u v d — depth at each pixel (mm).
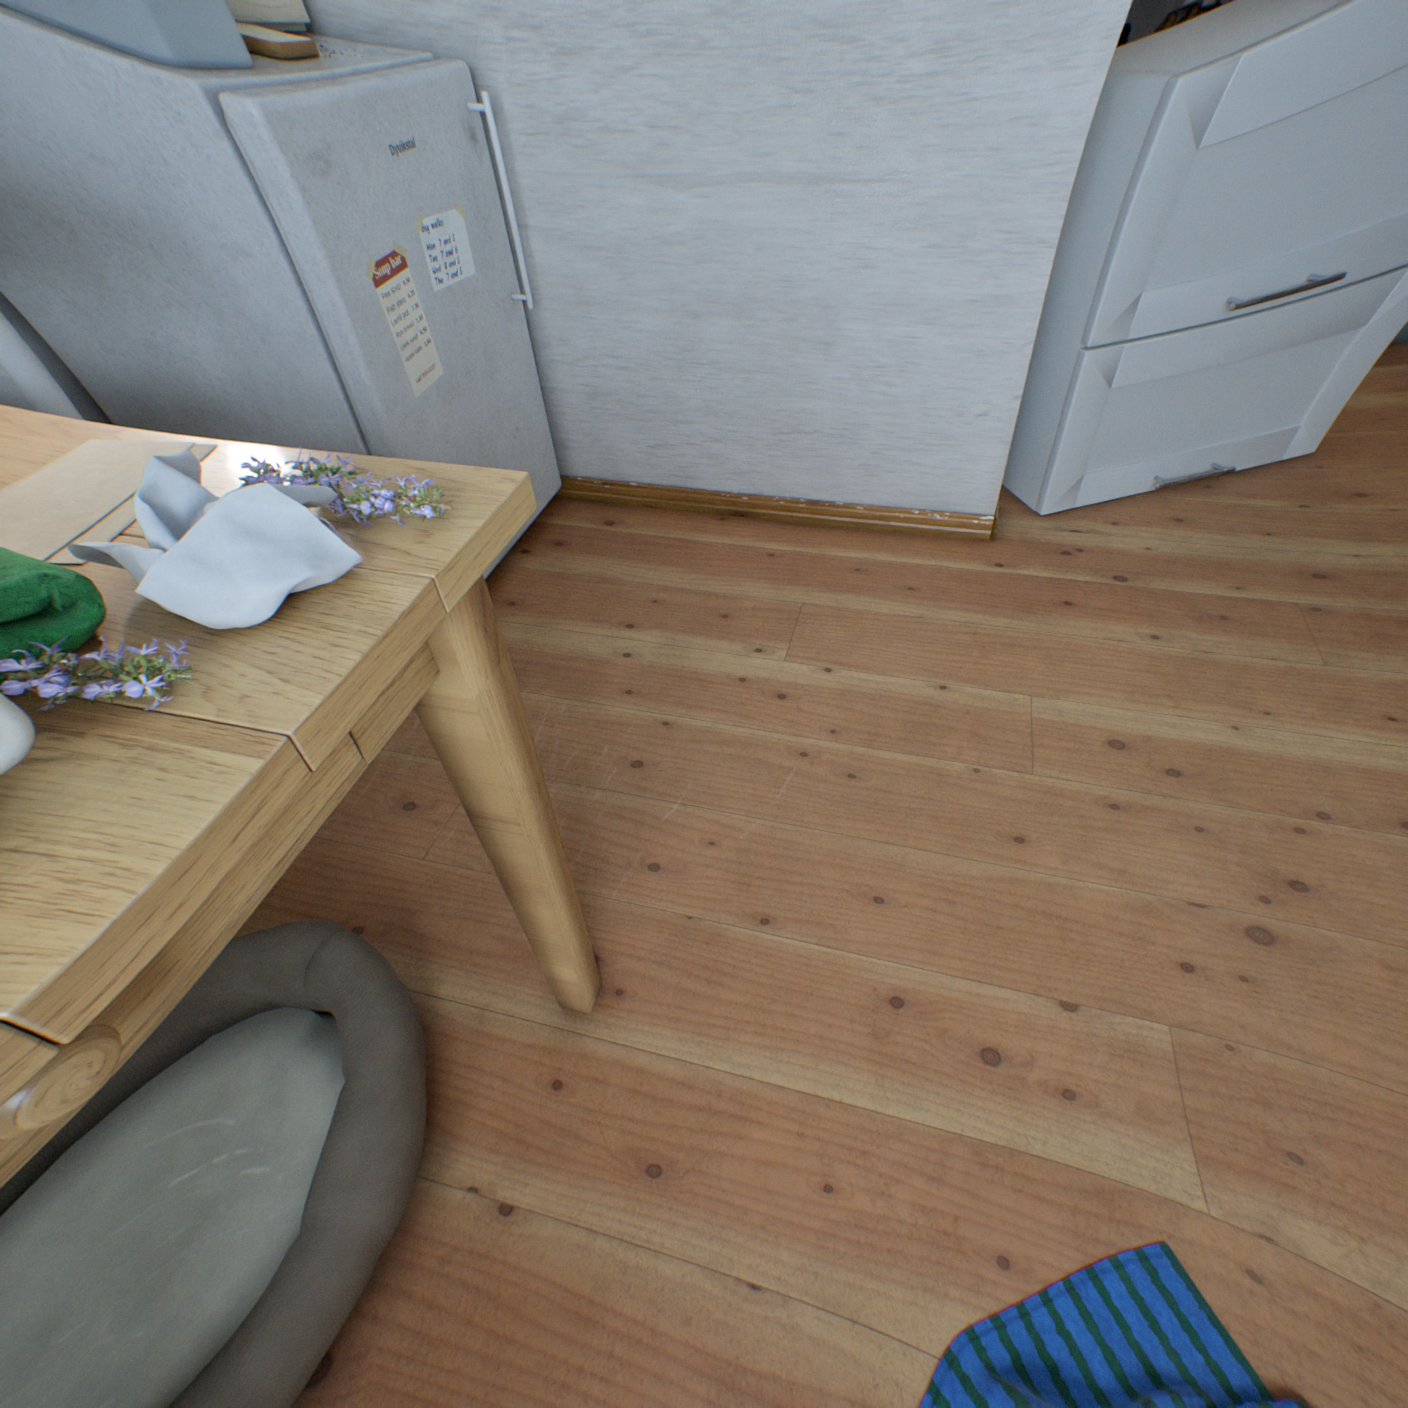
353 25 1459
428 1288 830
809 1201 863
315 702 391
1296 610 1550
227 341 1280
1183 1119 909
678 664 1519
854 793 1267
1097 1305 800
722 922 1110
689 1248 838
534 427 1787
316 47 1289
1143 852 1165
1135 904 1104
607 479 1949
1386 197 1586
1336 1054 961
